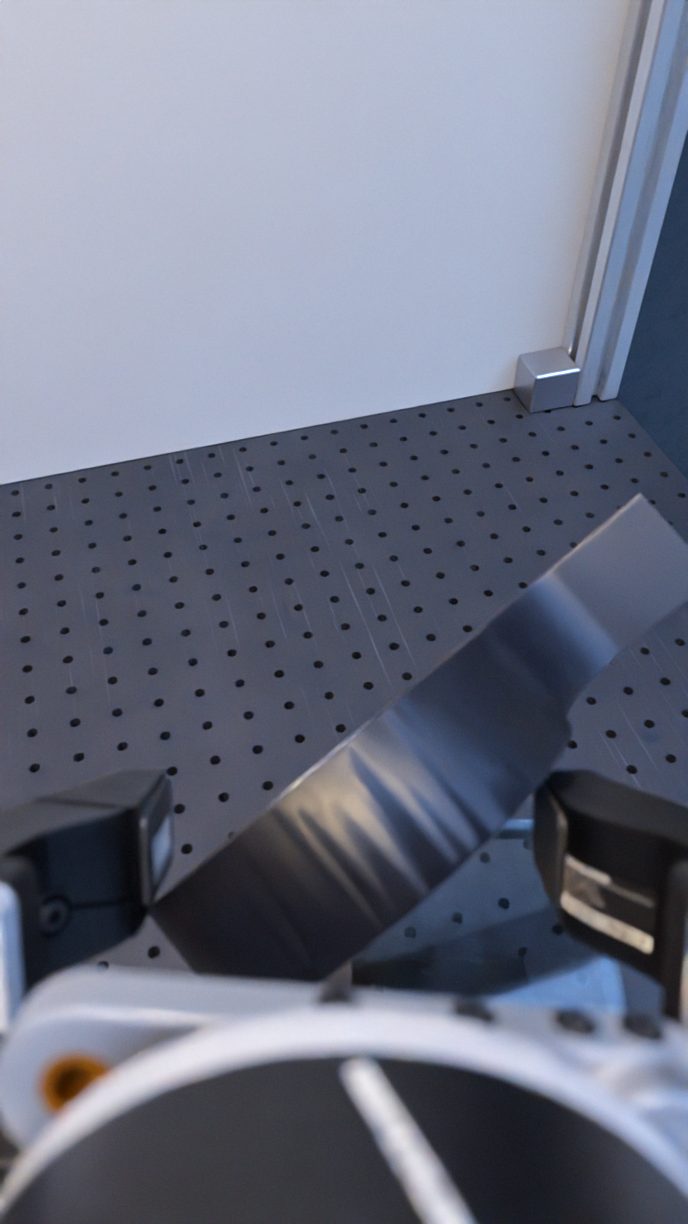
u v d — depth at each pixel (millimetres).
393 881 128
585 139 606
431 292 660
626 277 661
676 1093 60
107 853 133
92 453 678
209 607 589
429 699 137
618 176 600
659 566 194
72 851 129
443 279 655
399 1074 52
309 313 643
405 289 652
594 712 530
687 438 1229
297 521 644
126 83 502
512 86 566
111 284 585
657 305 1040
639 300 671
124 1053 64
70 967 131
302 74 525
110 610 588
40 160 518
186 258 587
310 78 528
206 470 684
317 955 130
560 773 154
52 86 493
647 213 619
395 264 634
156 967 432
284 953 132
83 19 474
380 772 131
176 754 513
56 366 617
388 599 592
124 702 538
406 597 593
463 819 131
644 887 127
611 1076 63
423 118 565
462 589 598
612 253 633
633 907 129
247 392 678
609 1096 58
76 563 618
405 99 553
